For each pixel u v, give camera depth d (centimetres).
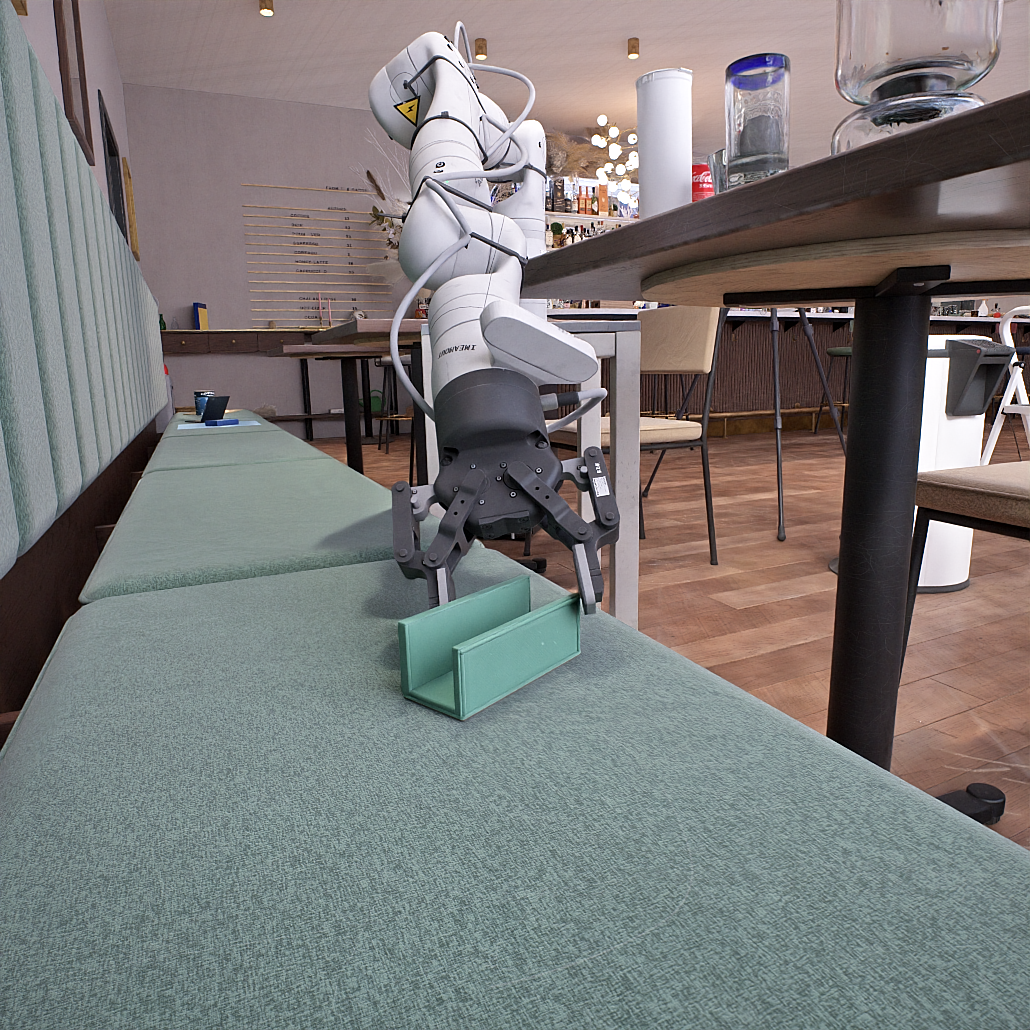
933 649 153.9
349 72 582.8
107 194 367.0
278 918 22.2
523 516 43.0
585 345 46.7
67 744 33.1
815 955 20.2
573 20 503.8
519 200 112.3
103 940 21.3
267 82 596.8
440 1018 18.6
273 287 661.4
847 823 26.1
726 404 626.0
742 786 28.7
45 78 79.3
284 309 666.2
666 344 227.6
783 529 251.4
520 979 19.7
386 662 42.0
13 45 63.3
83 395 86.1
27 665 74.6
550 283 73.8
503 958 20.5
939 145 33.7
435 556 41.8
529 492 43.0
